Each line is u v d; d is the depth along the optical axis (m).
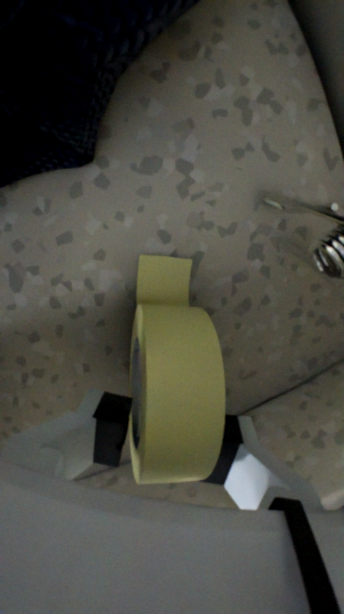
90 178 0.090
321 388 0.132
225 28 0.077
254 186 0.100
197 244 0.105
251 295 0.117
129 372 0.121
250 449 0.078
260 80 0.086
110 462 0.084
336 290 0.124
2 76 0.054
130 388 0.111
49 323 0.107
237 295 0.116
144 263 0.104
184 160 0.093
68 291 0.103
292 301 0.122
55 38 0.051
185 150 0.092
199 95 0.085
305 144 0.097
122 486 0.129
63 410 0.124
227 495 0.107
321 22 0.074
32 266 0.098
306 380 0.142
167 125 0.088
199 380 0.070
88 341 0.112
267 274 0.115
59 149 0.080
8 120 0.070
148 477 0.070
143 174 0.093
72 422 0.075
